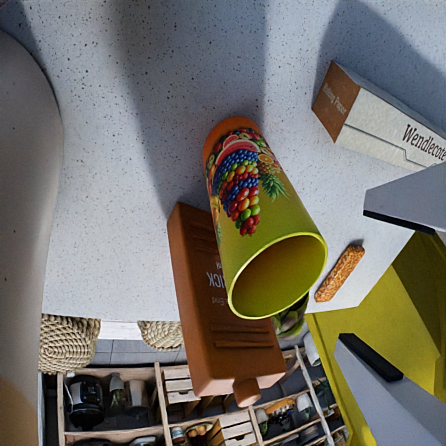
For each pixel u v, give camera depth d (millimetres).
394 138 298
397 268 1262
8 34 140
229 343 221
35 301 121
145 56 204
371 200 114
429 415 73
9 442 66
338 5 243
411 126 299
